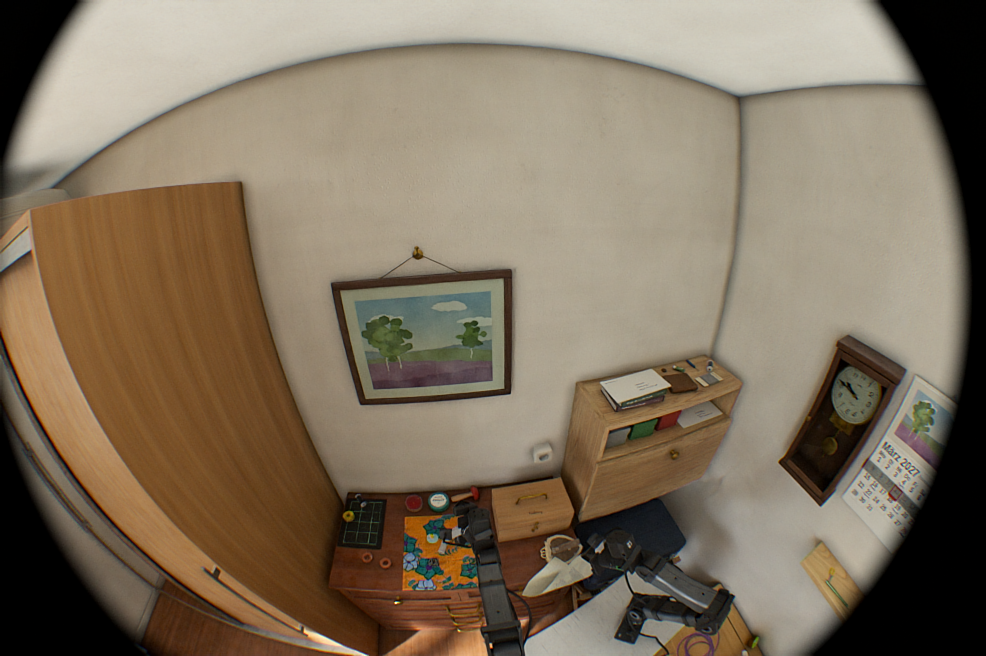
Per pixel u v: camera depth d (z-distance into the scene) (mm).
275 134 658
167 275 418
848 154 392
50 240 143
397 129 705
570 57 682
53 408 220
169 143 590
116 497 320
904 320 269
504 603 457
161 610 515
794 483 563
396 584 722
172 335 422
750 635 399
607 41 590
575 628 573
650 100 738
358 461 1037
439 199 777
